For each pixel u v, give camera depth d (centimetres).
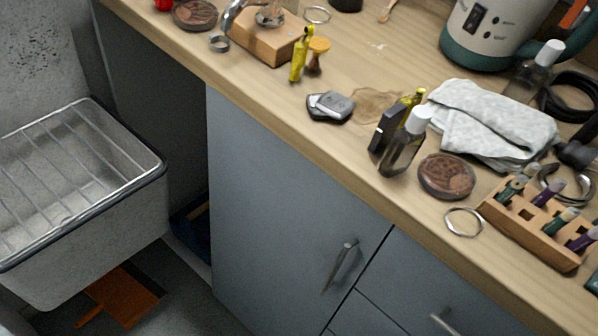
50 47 77.9
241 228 84.5
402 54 60.3
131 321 130.7
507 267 44.0
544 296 42.6
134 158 93.5
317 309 82.2
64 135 92.6
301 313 89.1
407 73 58.3
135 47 87.4
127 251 95.0
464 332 54.0
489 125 49.7
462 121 50.5
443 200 47.8
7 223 97.5
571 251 42.6
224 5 63.5
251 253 88.7
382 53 60.1
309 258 71.9
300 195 62.0
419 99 46.7
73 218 73.9
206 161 136.0
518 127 48.3
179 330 134.0
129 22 64.5
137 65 90.9
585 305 42.3
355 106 54.4
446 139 50.3
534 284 43.2
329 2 65.0
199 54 57.6
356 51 60.0
